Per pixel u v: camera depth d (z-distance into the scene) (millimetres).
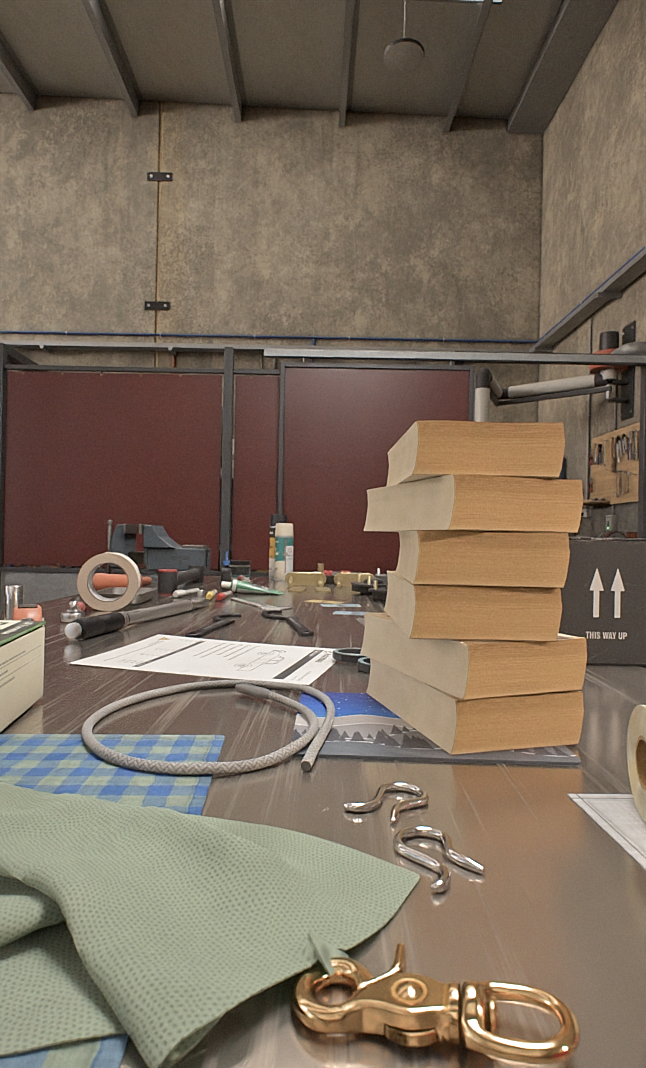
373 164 7166
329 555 3285
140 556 2054
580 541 771
